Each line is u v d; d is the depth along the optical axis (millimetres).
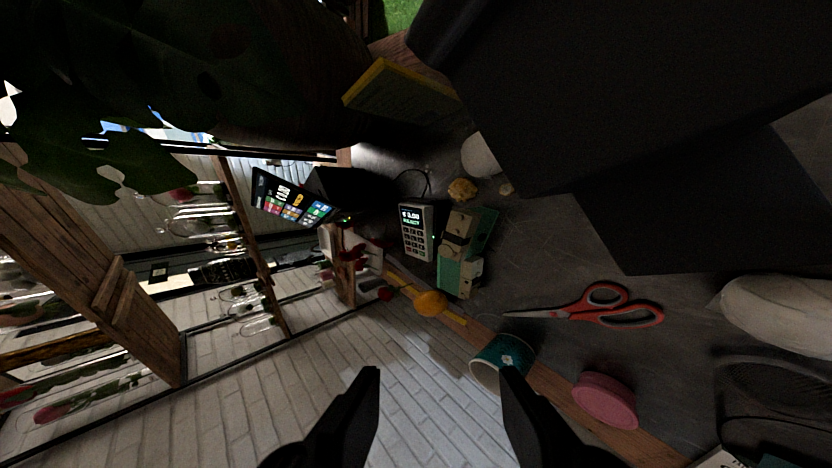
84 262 607
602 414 281
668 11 58
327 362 1019
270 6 259
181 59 168
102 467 633
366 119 430
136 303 779
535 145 91
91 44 158
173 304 1245
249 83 186
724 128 62
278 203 470
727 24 53
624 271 158
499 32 88
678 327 231
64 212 620
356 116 405
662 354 248
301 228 2553
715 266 127
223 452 691
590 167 80
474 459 746
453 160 365
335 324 1241
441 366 1063
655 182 133
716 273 201
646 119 67
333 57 324
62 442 662
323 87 333
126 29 157
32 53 171
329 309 1346
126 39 263
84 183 223
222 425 755
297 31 282
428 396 925
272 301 903
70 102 187
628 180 142
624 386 282
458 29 88
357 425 66
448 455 747
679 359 238
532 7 78
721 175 115
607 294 268
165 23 156
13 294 1184
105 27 155
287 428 768
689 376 237
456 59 101
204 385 867
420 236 429
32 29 156
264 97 193
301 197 417
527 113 90
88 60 164
